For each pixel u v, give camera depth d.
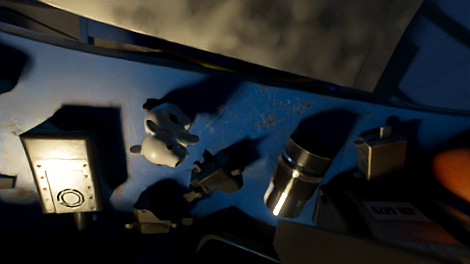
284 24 0.277
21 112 0.294
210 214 0.377
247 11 0.269
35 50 0.269
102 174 0.304
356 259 0.066
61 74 0.279
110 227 0.371
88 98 0.292
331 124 0.330
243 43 0.281
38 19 0.931
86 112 0.298
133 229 0.376
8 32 0.265
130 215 0.365
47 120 0.299
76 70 0.279
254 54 0.287
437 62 1.106
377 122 0.334
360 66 0.303
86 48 0.284
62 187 0.295
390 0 0.277
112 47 0.977
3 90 0.275
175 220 0.333
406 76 1.119
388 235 0.280
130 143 0.319
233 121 0.318
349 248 0.068
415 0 0.279
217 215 0.379
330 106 0.320
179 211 0.340
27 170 0.323
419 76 1.124
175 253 0.403
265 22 0.274
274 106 0.314
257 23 0.274
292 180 0.298
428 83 1.141
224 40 0.279
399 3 0.279
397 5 0.279
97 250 0.368
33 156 0.276
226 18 0.270
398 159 0.325
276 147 0.338
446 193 0.326
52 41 0.277
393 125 0.338
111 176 0.331
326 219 0.342
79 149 0.276
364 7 0.277
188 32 0.273
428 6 1.013
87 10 0.258
